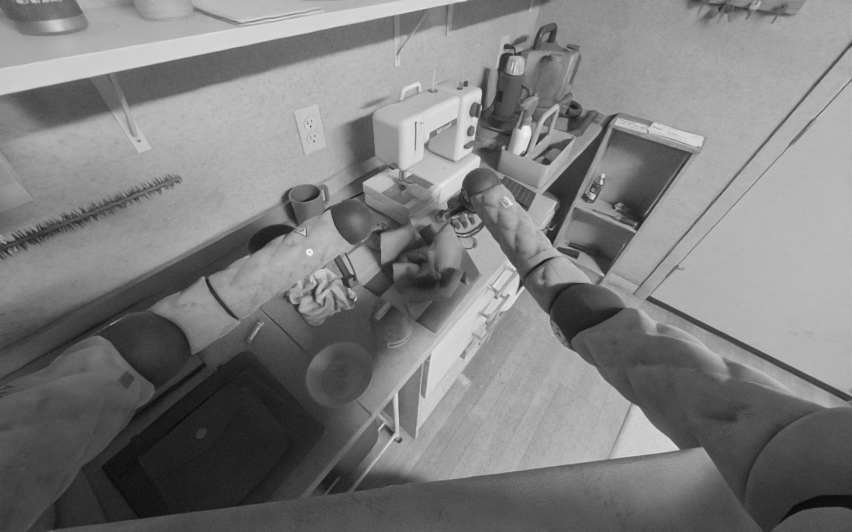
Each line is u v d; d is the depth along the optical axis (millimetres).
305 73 738
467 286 745
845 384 1495
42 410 230
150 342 340
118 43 349
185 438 468
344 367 597
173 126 591
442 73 1126
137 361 331
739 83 1179
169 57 373
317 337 645
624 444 1364
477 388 1505
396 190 857
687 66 1241
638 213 1653
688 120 1327
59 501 429
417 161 804
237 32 412
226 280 405
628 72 1364
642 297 1890
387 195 840
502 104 1265
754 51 1115
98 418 260
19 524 196
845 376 1478
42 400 236
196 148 638
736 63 1157
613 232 1792
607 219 1615
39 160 481
